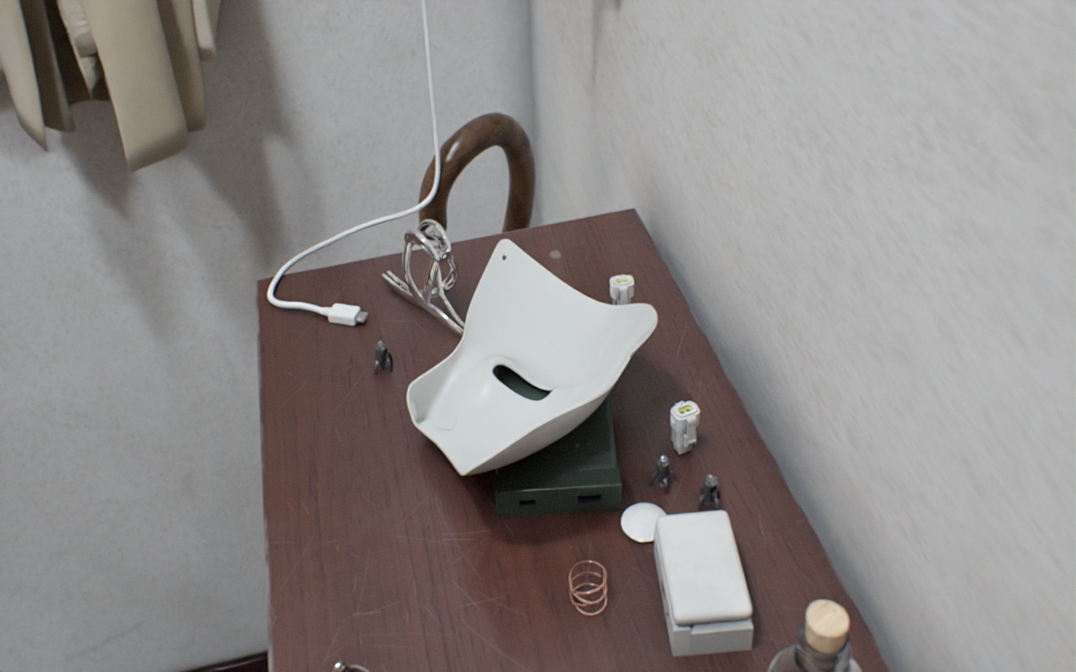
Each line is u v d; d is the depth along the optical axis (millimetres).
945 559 459
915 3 417
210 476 1351
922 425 461
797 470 606
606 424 611
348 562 567
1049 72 347
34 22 958
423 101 1172
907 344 463
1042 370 374
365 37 1123
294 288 758
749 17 577
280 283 764
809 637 397
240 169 1161
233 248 1205
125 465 1313
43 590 1377
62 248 1158
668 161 753
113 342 1227
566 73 1020
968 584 444
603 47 876
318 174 1185
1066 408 364
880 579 523
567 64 1010
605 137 913
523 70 1182
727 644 510
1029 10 352
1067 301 355
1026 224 371
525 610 537
